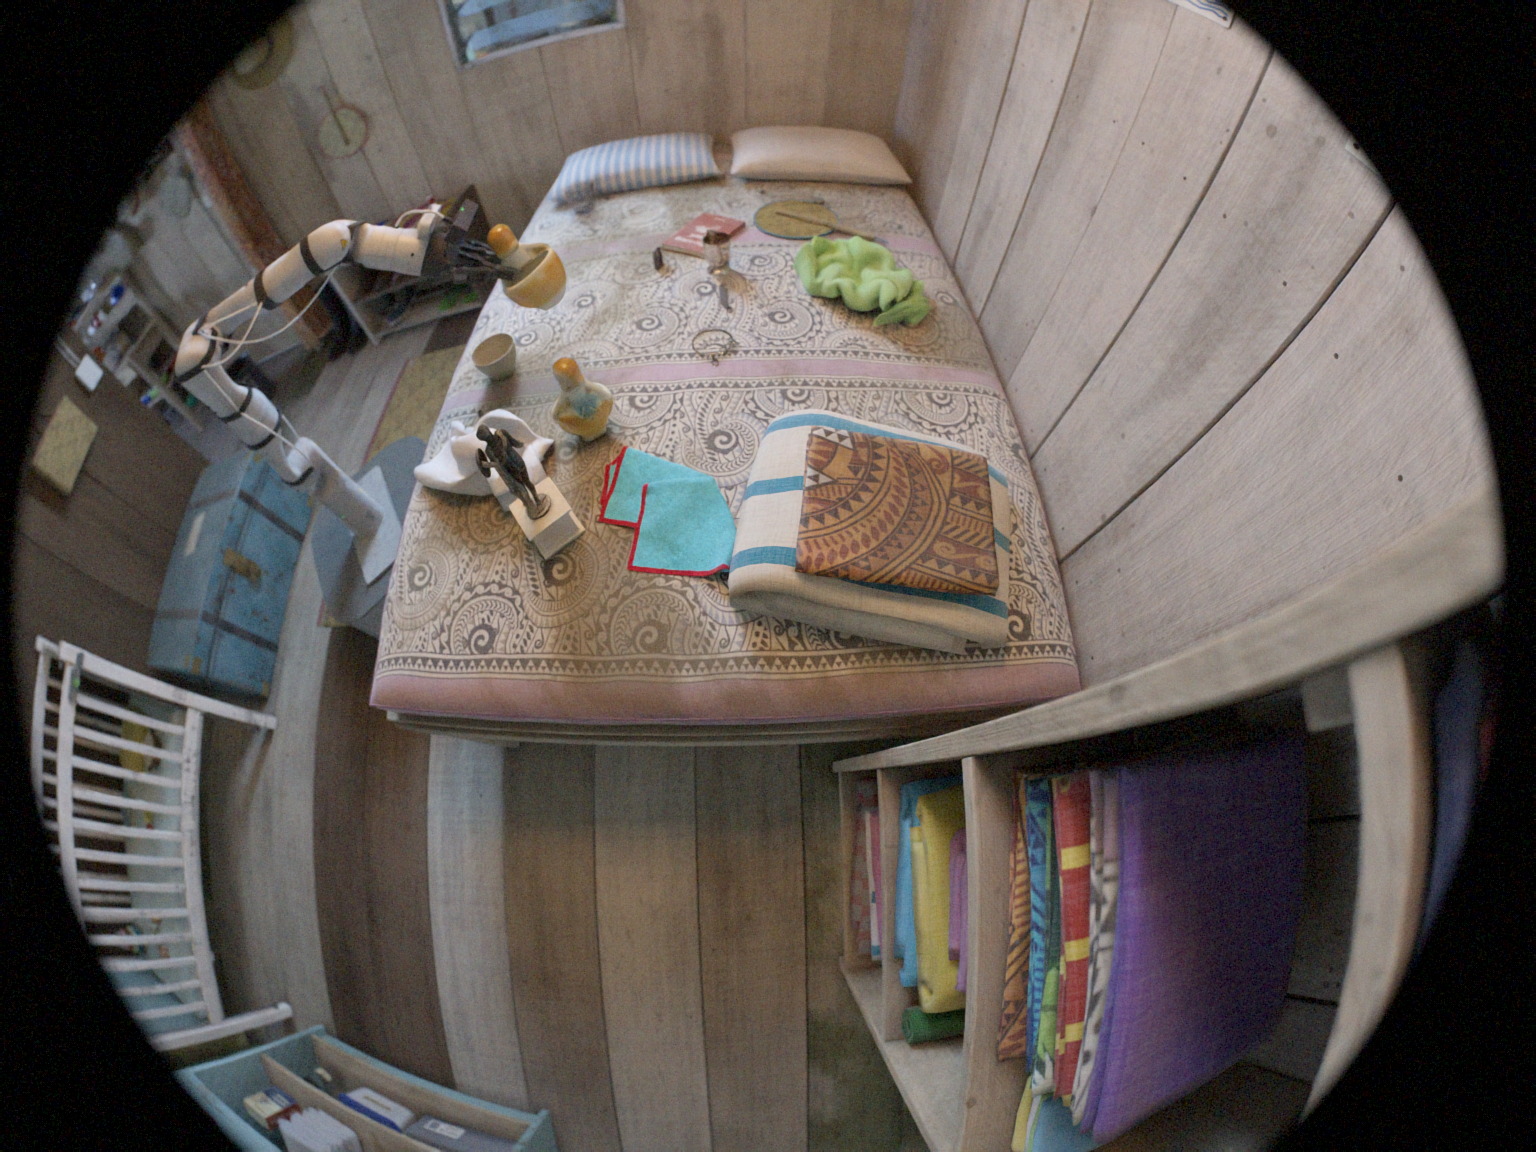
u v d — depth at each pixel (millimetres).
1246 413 362
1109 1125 138
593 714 712
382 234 468
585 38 897
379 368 1688
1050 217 655
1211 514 447
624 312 975
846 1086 869
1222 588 436
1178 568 517
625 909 1046
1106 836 242
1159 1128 187
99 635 628
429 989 920
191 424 1746
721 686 704
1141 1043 164
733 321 954
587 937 1016
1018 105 599
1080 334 667
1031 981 296
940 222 1133
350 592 999
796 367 903
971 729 396
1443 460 106
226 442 1631
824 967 998
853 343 930
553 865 1077
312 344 1678
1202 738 297
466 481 751
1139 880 208
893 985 610
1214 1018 166
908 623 692
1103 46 309
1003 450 844
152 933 441
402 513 1072
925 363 919
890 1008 596
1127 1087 150
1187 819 222
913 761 555
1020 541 781
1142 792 228
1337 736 247
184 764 721
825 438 698
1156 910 201
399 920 987
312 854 1024
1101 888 246
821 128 1183
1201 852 214
